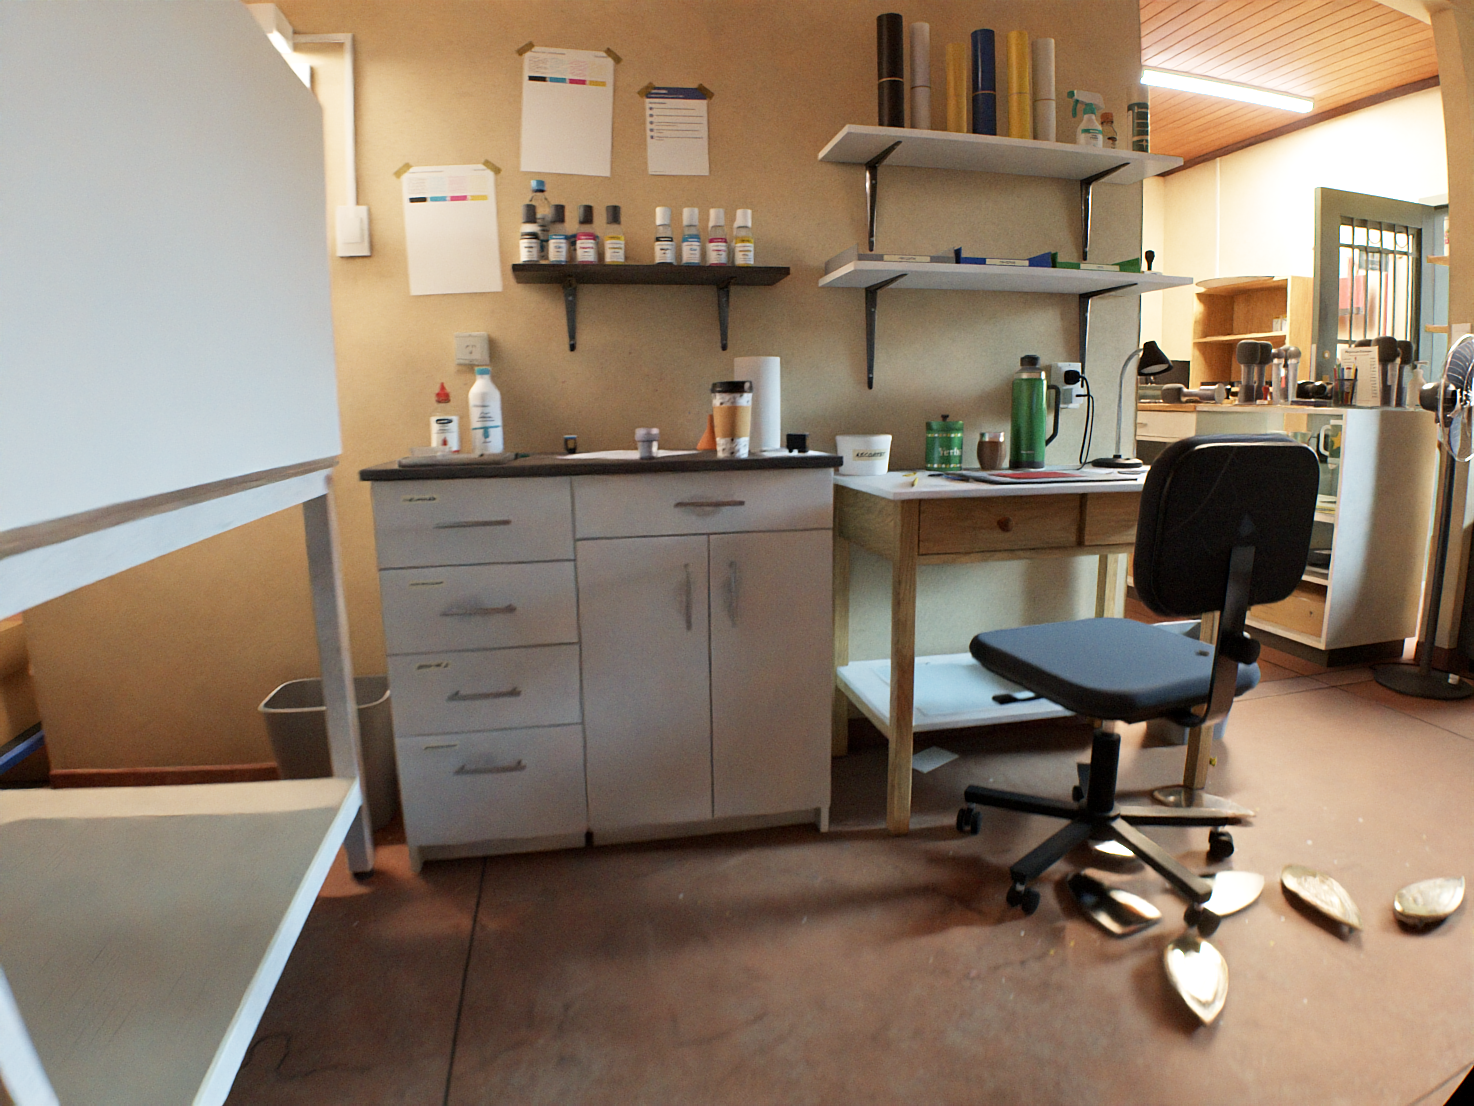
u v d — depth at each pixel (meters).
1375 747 2.016
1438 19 2.263
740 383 1.571
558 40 1.776
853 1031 1.160
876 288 1.941
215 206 0.920
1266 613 2.959
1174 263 5.520
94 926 1.012
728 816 1.683
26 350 0.557
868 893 1.519
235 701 1.875
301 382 1.259
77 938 0.981
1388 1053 0.979
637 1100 1.036
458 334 1.813
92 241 0.649
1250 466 1.200
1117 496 1.694
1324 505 2.901
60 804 1.357
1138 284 1.912
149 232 0.756
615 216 1.739
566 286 1.827
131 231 0.719
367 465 1.850
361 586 1.890
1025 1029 1.142
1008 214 2.036
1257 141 4.637
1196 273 5.314
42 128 0.558
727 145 1.884
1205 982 1.171
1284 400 3.162
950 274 1.801
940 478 1.816
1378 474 2.568
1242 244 4.877
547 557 1.529
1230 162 4.895
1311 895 1.364
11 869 1.126
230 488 0.977
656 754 1.631
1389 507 2.600
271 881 1.160
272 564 1.844
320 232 1.371
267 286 1.106
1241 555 1.229
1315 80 3.692
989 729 2.252
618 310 1.899
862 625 2.141
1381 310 3.561
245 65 0.995
